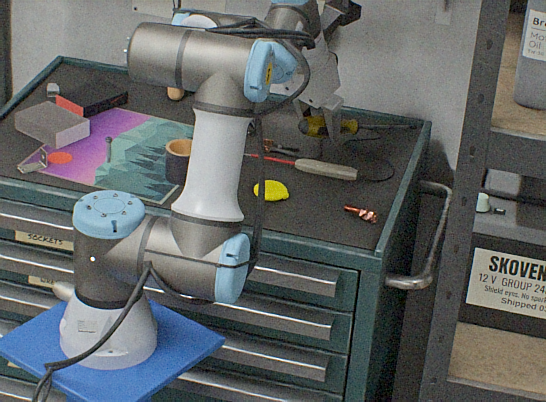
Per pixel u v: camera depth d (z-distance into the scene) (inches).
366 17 84.55
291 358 74.03
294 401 75.28
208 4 86.96
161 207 73.30
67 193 74.08
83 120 79.46
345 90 87.41
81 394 62.40
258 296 73.89
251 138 81.63
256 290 73.71
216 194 61.00
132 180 75.64
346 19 74.48
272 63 61.54
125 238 61.61
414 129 84.55
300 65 73.29
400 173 79.03
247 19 69.08
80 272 62.92
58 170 76.03
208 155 60.78
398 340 91.97
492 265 76.14
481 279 76.78
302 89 63.94
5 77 93.90
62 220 74.07
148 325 65.04
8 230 76.32
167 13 88.06
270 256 72.38
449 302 70.97
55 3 89.97
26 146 78.46
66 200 74.09
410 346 95.80
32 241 76.19
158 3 87.87
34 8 90.58
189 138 80.89
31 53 92.37
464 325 78.43
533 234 74.41
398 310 86.96
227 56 60.02
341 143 81.97
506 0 62.13
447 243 69.27
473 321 78.32
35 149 78.21
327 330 72.10
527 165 66.01
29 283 77.80
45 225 73.74
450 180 88.54
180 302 73.81
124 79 87.97
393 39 84.78
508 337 77.63
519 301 76.81
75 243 62.57
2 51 90.92
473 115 65.41
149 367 64.72
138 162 77.63
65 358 64.81
